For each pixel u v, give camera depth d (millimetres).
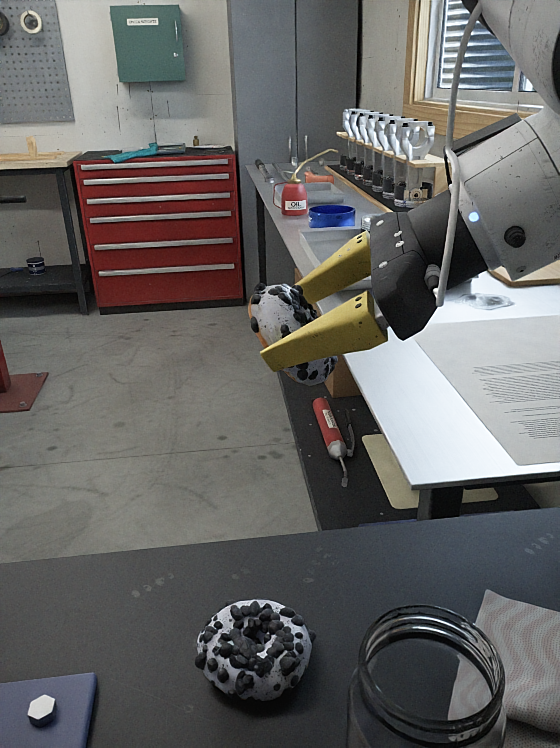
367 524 1617
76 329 3564
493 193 351
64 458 2347
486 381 843
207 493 2126
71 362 3147
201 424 2550
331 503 1713
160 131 3778
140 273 3639
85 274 3817
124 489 2159
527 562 533
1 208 3865
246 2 3141
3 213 3880
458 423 746
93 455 2360
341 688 429
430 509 709
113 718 413
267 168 2850
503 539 560
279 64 3285
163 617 489
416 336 993
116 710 418
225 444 2407
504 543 555
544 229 350
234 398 2749
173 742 397
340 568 533
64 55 3539
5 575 535
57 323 3661
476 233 369
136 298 3731
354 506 1699
